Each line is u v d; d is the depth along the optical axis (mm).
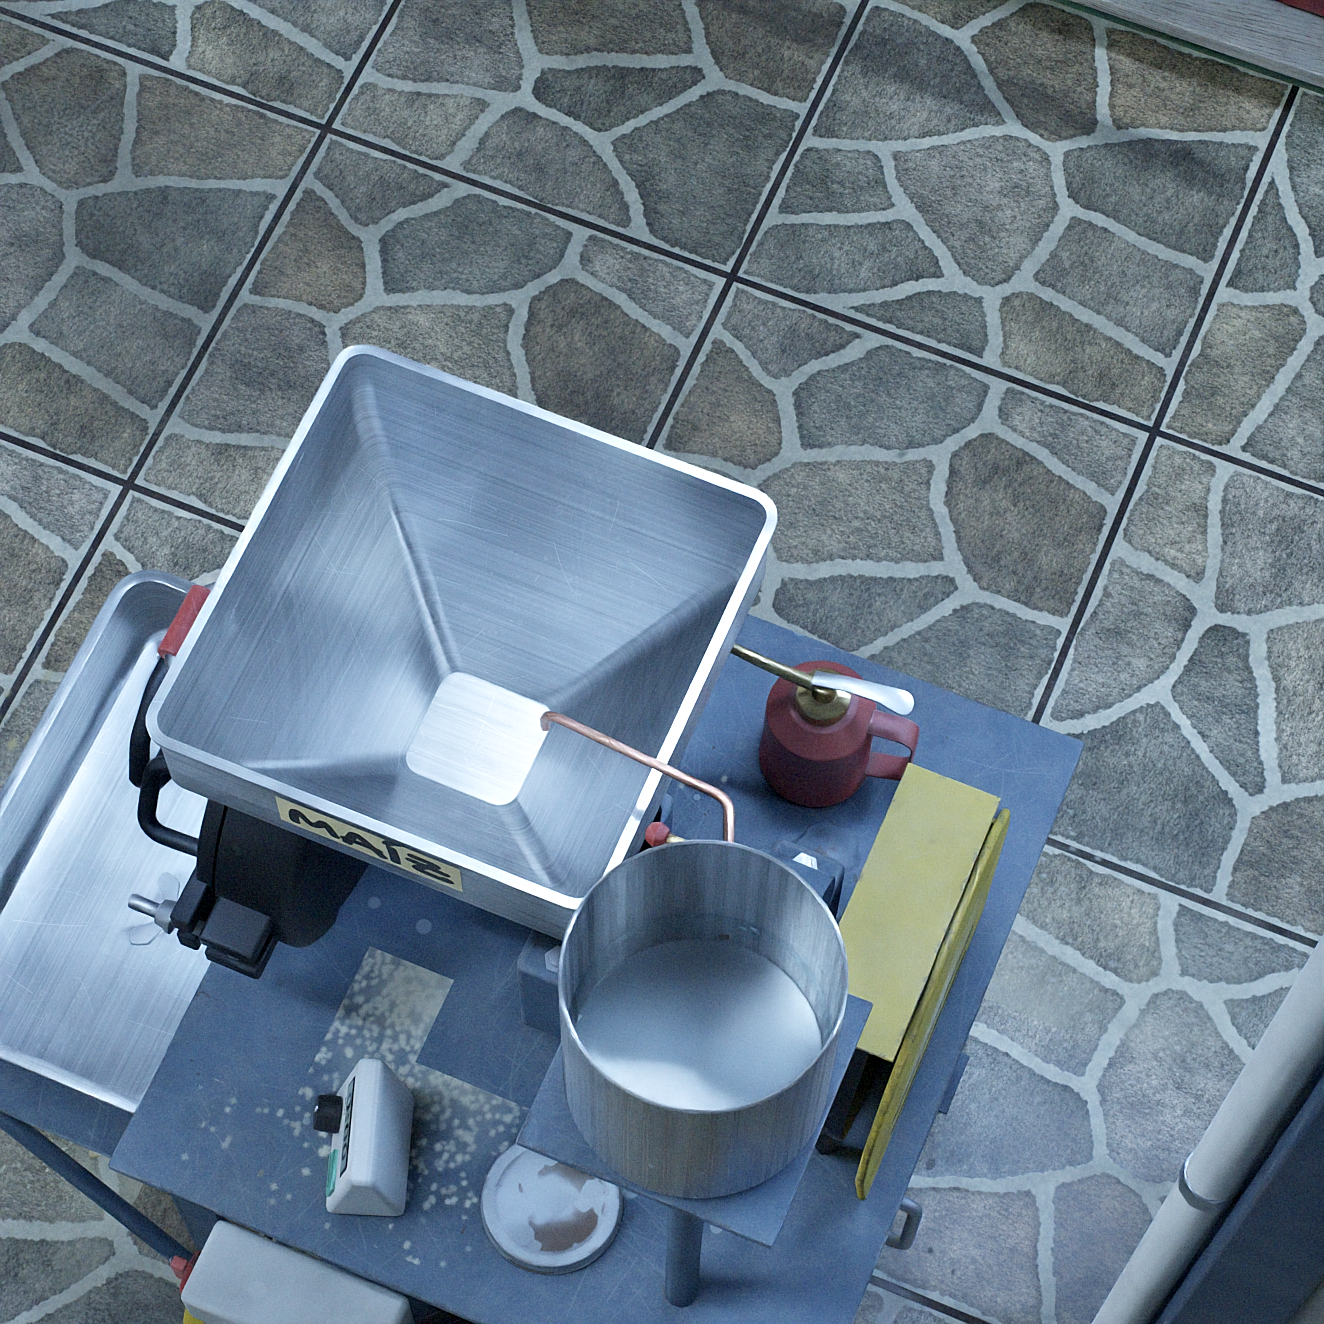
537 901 1740
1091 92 3353
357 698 1915
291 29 3374
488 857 1853
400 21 3380
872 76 3359
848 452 3177
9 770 3028
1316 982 980
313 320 3231
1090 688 3075
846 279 3258
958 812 1937
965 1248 2852
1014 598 3113
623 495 1882
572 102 3341
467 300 3243
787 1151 1603
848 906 1912
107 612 2468
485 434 1885
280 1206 2119
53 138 3316
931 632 3098
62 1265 2837
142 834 2466
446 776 1936
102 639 2466
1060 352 3226
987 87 3355
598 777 1877
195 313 3233
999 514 3151
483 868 1725
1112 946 2969
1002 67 3365
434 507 1929
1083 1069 2921
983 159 3318
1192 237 3283
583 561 1914
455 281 3252
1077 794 3031
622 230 3278
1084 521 3148
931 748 2258
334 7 3386
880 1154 2073
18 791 2413
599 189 3298
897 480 3165
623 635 1924
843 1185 2129
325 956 2190
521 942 2196
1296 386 3213
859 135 3328
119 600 2473
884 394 3204
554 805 1894
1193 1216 1219
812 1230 2117
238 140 3317
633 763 1859
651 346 3223
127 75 3349
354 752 1913
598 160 3312
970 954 2196
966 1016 2178
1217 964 2963
